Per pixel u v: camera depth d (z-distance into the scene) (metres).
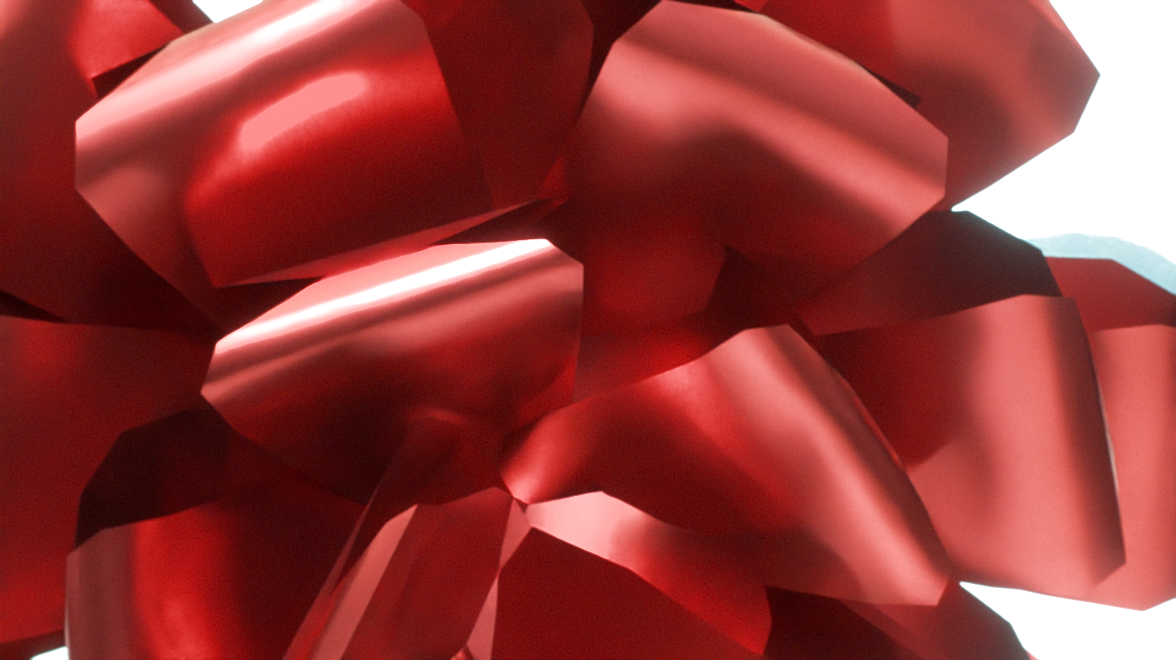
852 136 0.112
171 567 0.111
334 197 0.117
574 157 0.114
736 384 0.110
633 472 0.119
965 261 0.128
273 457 0.125
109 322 0.126
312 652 0.106
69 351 0.118
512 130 0.128
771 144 0.112
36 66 0.119
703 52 0.110
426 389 0.113
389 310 0.107
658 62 0.109
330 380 0.109
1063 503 0.120
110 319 0.126
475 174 0.120
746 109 0.111
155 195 0.113
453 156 0.119
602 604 0.117
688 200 0.115
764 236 0.117
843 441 0.110
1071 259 0.135
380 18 0.111
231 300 0.119
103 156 0.111
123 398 0.121
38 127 0.120
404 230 0.121
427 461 0.117
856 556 0.114
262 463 0.125
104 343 0.120
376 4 0.111
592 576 0.117
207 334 0.124
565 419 0.119
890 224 0.115
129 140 0.111
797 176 0.113
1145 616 0.219
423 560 0.109
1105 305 0.135
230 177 0.113
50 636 0.131
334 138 0.114
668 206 0.116
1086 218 0.240
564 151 0.113
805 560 0.117
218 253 0.116
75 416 0.119
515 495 0.127
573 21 0.124
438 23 0.122
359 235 0.120
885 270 0.131
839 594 0.117
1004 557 0.123
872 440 0.112
